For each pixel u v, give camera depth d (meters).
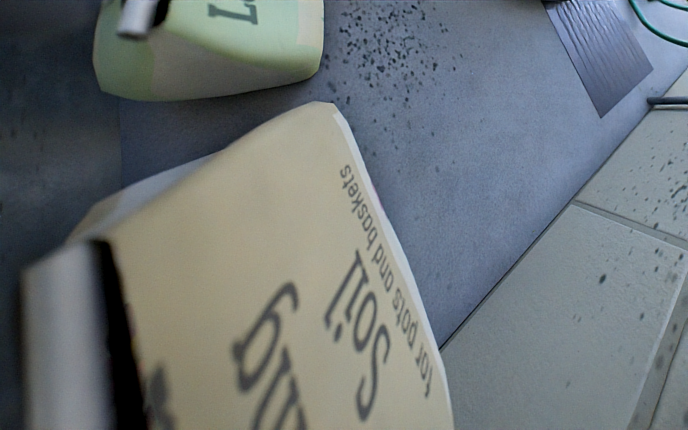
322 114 0.182
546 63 0.576
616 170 0.495
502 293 0.345
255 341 0.088
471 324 0.322
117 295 0.149
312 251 0.124
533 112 0.507
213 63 0.187
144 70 0.144
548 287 0.329
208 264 0.085
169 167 0.273
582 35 0.670
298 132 0.153
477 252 0.367
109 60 0.149
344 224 0.148
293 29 0.206
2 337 0.154
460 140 0.421
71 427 0.052
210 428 0.068
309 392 0.097
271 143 0.134
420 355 0.151
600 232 0.377
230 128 0.306
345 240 0.143
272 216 0.115
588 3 0.743
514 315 0.312
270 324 0.095
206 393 0.071
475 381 0.265
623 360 0.238
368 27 0.430
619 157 0.530
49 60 0.220
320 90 0.363
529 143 0.475
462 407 0.250
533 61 0.562
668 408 0.201
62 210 0.201
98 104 0.253
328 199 0.147
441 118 0.422
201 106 0.303
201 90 0.220
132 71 0.143
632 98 0.660
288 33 0.200
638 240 0.343
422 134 0.399
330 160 0.164
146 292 0.067
